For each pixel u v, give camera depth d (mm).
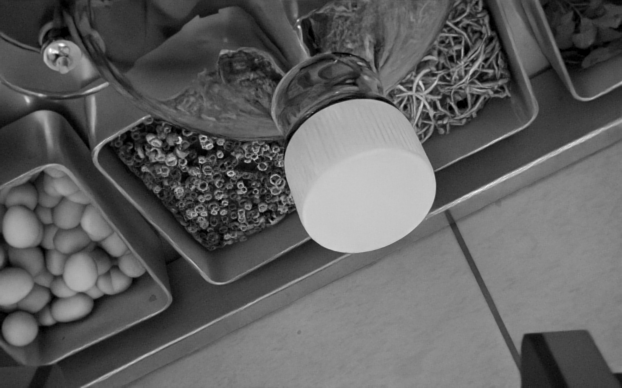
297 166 327
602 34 673
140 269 715
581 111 692
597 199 678
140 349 724
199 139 665
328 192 319
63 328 737
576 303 639
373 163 316
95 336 721
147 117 606
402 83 642
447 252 701
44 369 119
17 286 667
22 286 669
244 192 683
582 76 692
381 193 325
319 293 724
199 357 733
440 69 662
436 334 666
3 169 623
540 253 671
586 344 116
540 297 652
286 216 721
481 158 703
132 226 689
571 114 694
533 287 658
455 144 693
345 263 703
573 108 697
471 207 696
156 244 725
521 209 698
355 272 723
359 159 313
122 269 716
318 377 683
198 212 685
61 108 656
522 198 703
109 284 720
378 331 686
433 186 328
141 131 649
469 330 658
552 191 696
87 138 675
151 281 733
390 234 338
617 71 681
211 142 652
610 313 626
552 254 667
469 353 649
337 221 328
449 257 698
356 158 313
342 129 321
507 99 700
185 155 646
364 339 686
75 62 551
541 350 116
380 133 318
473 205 695
